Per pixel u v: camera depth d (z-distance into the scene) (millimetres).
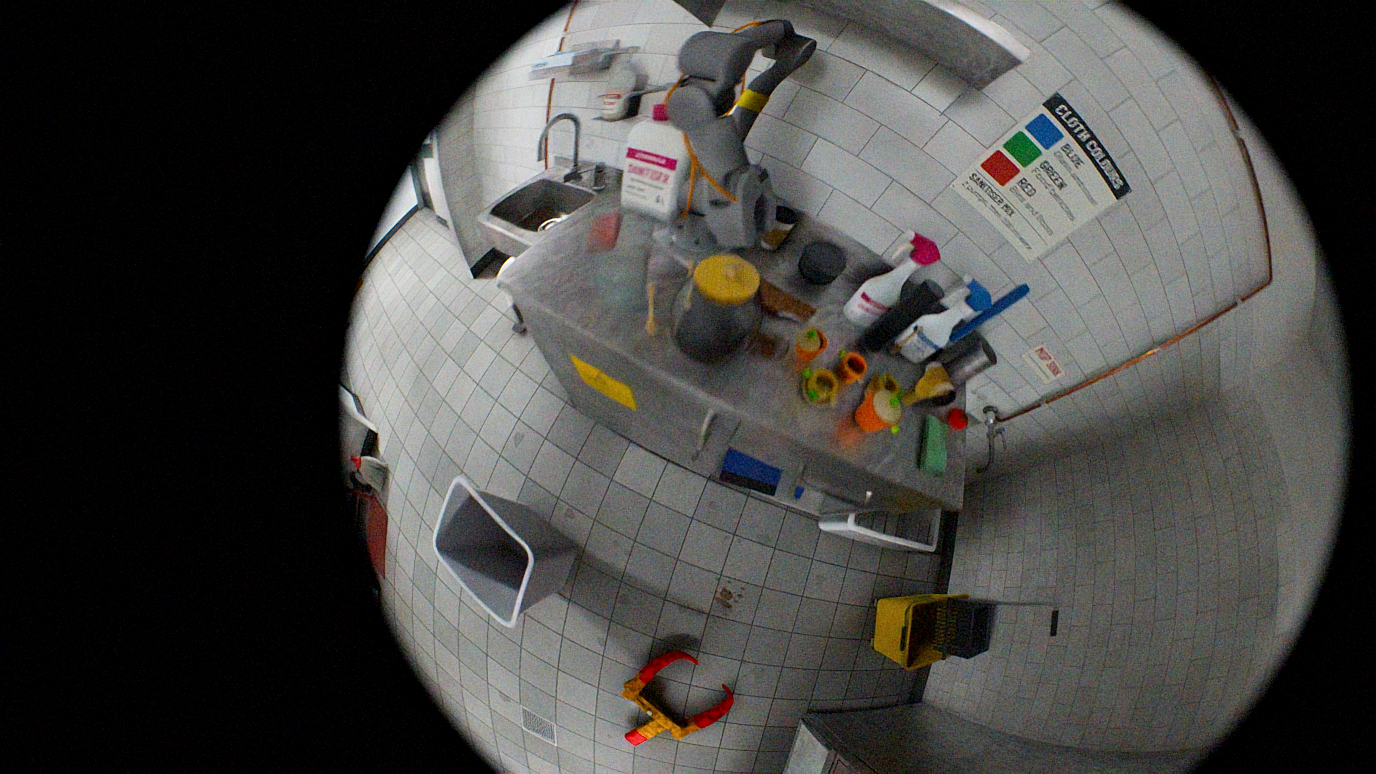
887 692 1120
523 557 565
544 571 456
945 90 273
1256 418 311
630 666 639
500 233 256
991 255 584
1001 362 877
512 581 394
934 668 1190
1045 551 1109
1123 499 868
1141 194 269
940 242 598
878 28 153
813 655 1064
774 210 363
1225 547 318
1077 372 796
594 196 447
